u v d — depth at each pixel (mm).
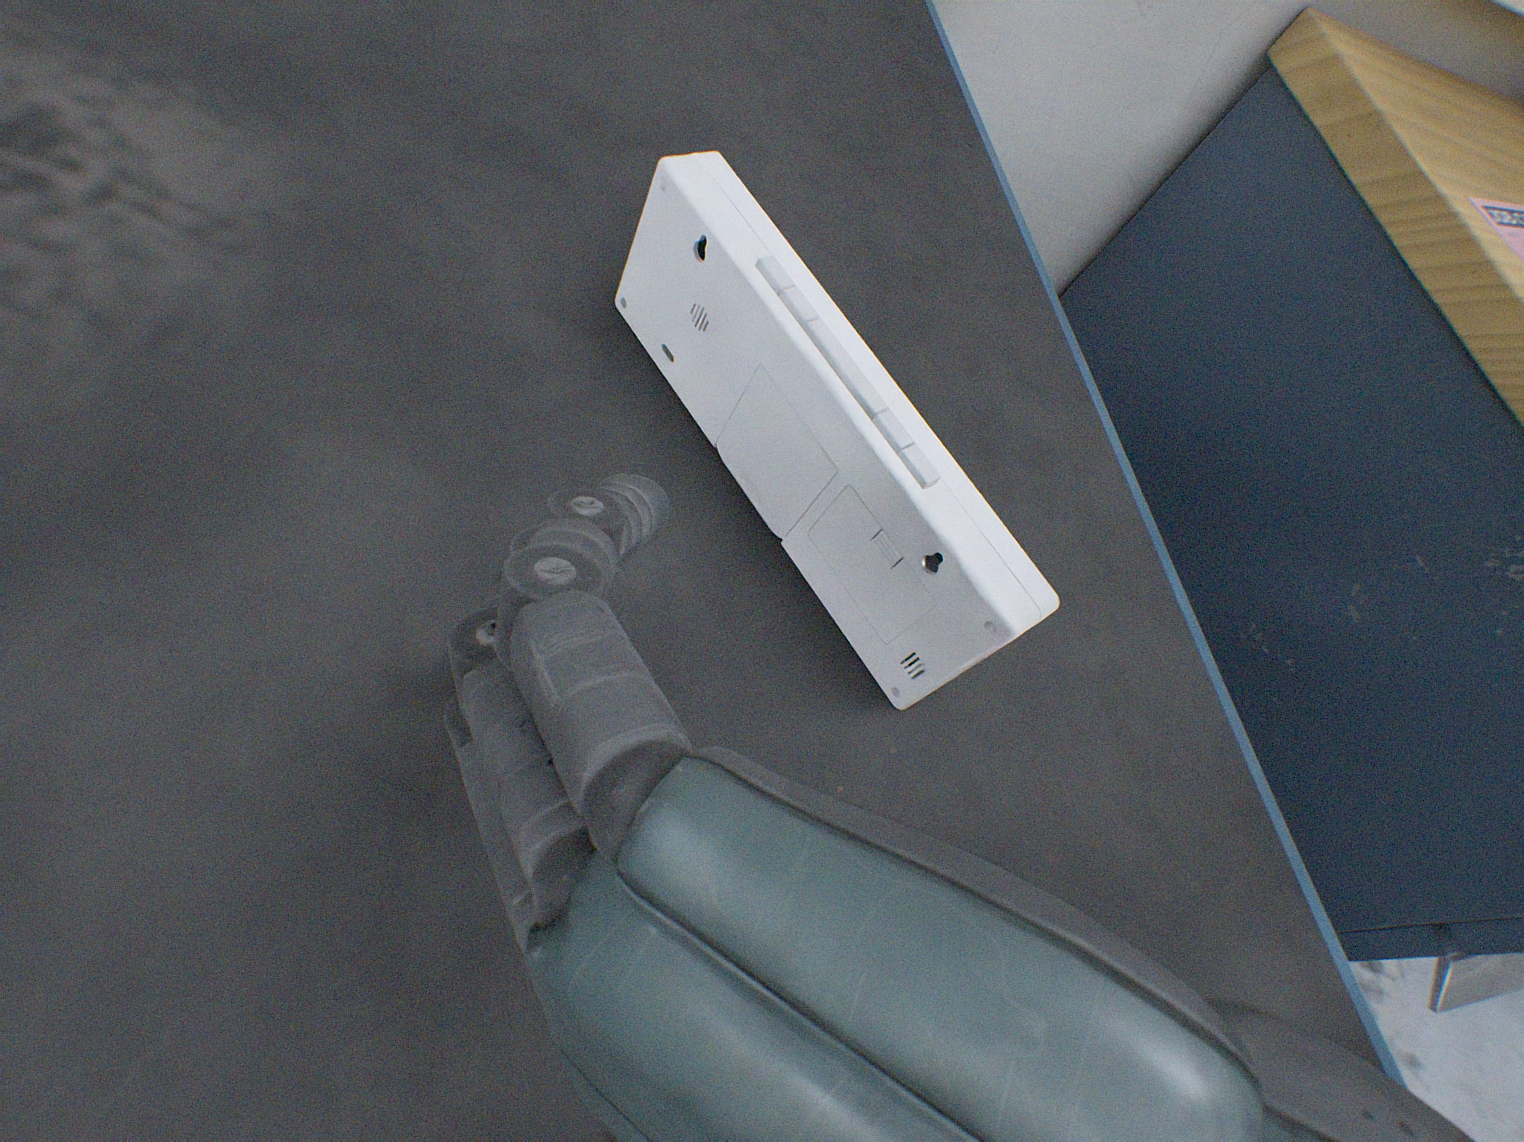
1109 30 635
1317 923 316
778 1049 81
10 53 267
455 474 260
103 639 202
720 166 274
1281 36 661
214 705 204
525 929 116
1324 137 628
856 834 82
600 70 386
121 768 191
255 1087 175
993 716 300
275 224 276
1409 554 576
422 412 265
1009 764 293
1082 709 319
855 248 401
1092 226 812
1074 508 375
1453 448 555
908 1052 73
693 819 82
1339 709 614
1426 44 703
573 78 375
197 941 183
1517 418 519
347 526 238
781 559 295
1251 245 686
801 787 89
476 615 134
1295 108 658
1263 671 667
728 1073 83
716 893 79
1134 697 334
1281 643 655
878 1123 77
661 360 308
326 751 209
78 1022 170
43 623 199
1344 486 615
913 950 74
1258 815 330
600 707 94
